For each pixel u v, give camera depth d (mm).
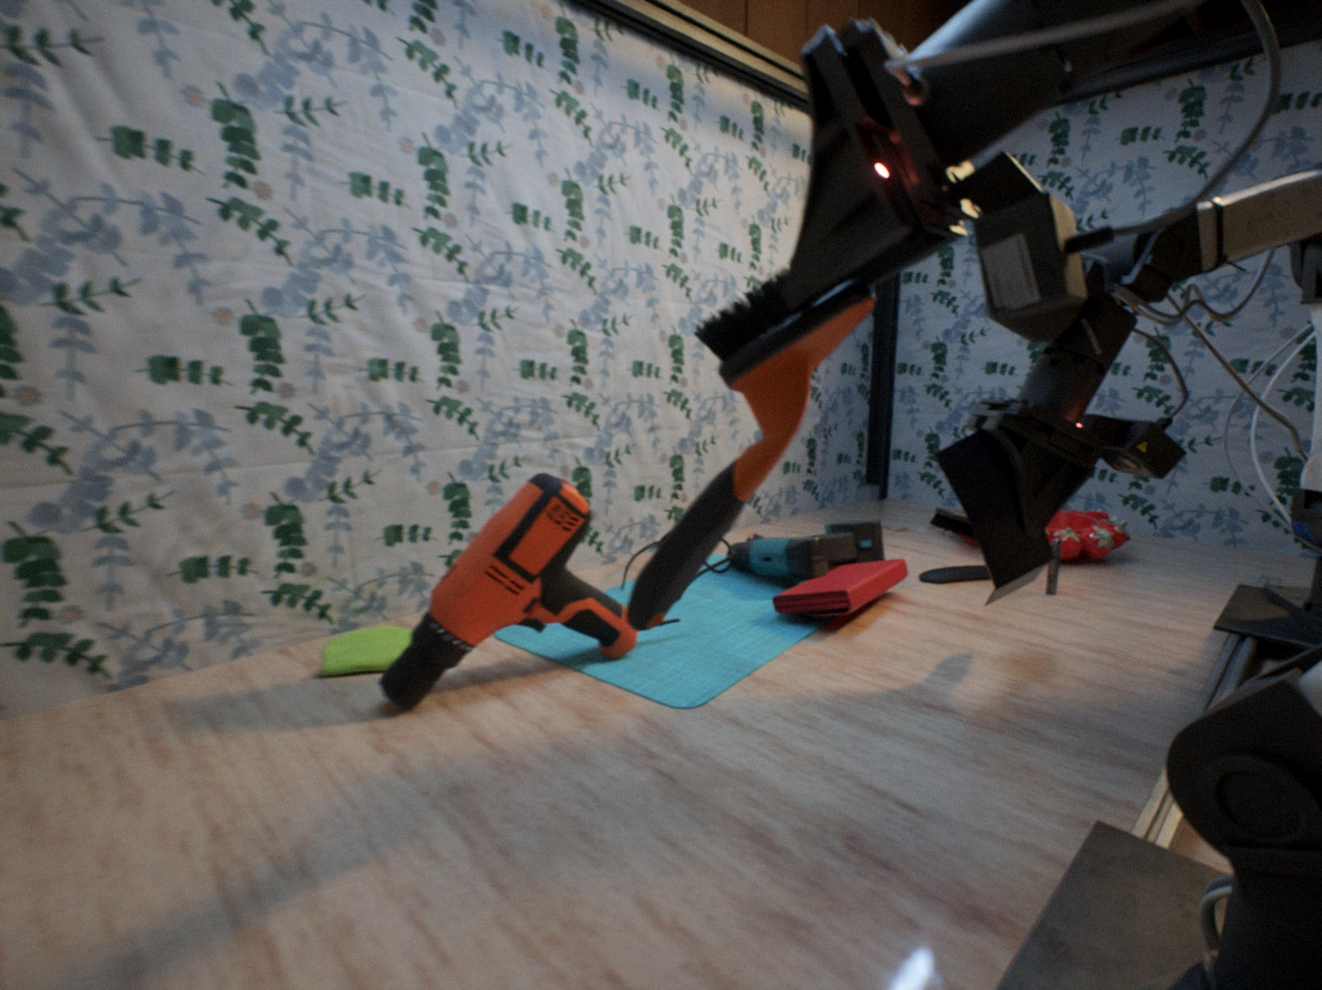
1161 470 580
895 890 381
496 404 855
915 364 1453
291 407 692
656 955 339
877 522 975
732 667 664
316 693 617
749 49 1030
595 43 883
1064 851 411
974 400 1374
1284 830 232
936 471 1454
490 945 345
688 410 1102
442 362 798
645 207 979
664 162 993
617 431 1002
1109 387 1200
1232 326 1068
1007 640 731
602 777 488
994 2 284
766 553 901
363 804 458
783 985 322
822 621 785
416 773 493
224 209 629
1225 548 1101
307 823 439
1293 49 975
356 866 401
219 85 613
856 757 511
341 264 706
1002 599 861
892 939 348
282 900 375
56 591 583
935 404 1434
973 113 301
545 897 377
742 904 371
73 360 570
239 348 653
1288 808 231
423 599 823
